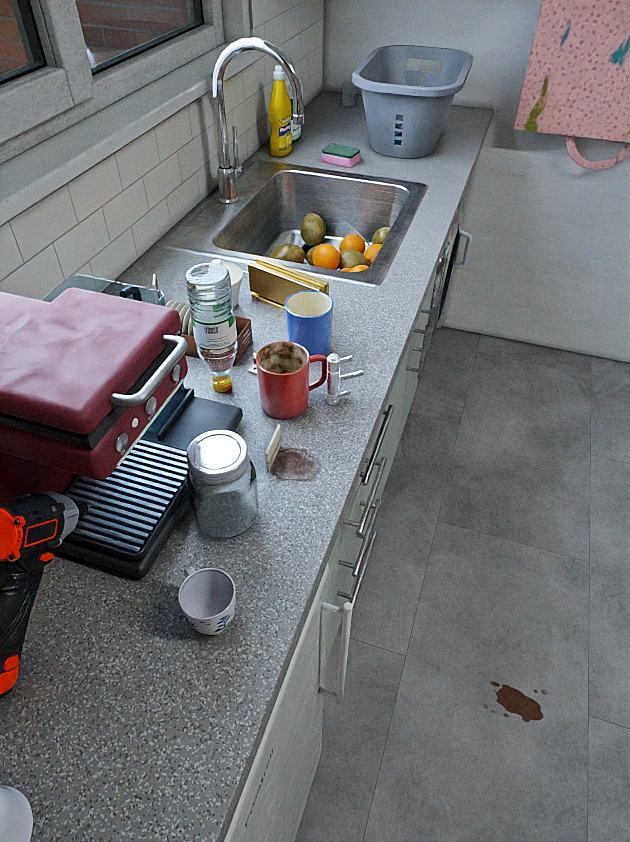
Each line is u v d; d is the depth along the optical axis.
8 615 0.606
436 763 1.408
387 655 1.594
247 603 0.713
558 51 1.790
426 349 1.659
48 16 0.974
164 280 1.230
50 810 0.560
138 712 0.623
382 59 1.825
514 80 1.957
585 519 1.919
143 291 1.199
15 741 0.602
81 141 1.050
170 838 0.545
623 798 1.360
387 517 1.918
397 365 1.047
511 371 2.451
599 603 1.708
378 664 1.576
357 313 1.150
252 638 0.682
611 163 1.965
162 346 0.641
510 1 1.823
